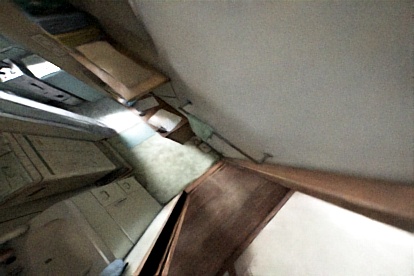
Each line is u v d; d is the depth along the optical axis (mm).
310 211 1032
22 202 744
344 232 773
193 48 209
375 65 92
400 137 120
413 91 90
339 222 834
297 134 220
